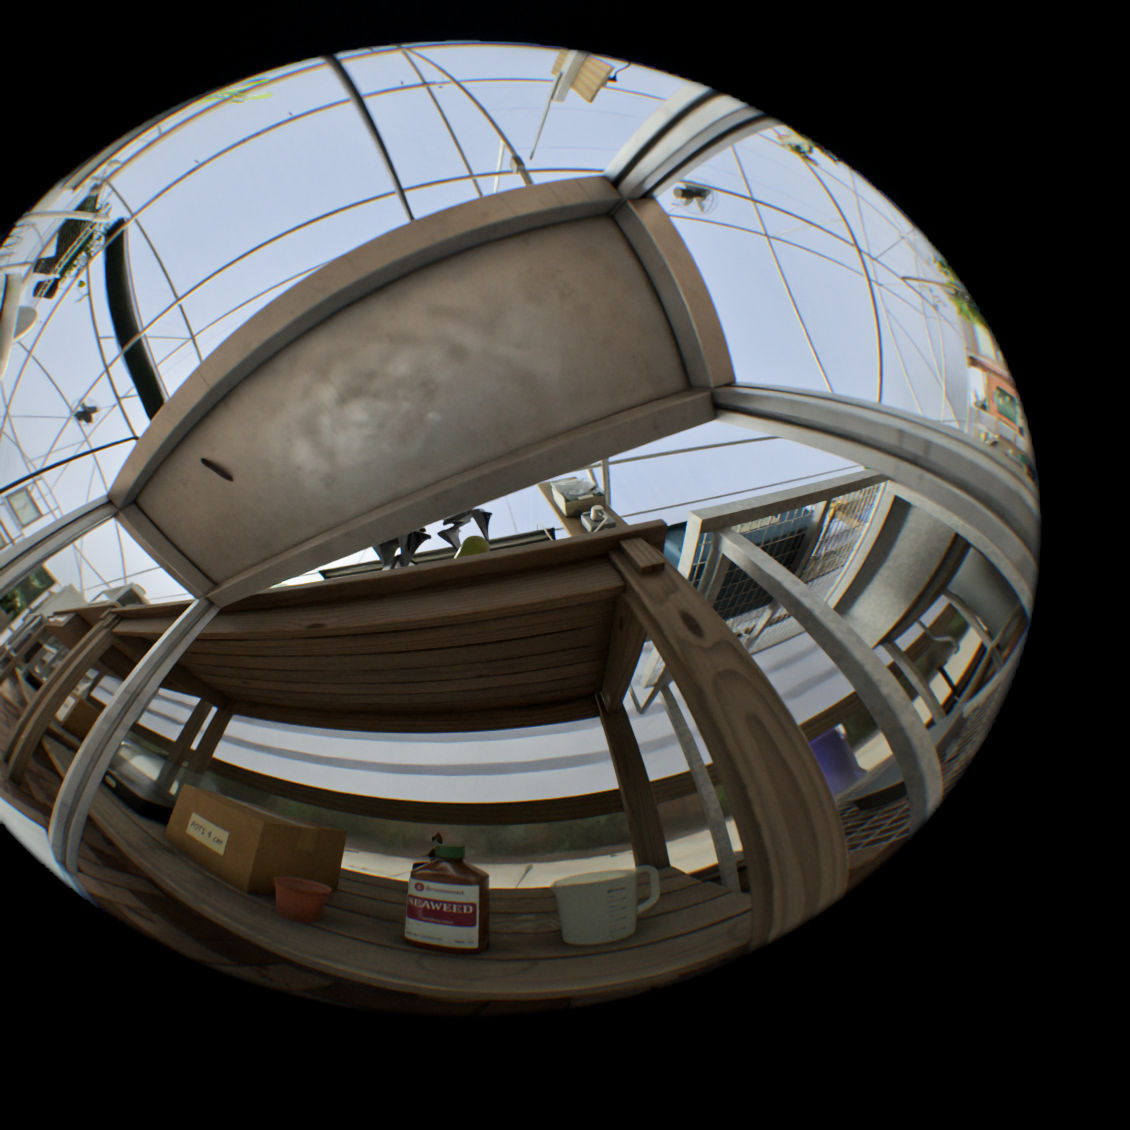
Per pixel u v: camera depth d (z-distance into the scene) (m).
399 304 0.209
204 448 0.287
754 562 0.271
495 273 0.190
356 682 0.644
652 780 0.472
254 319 0.180
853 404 0.087
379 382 0.253
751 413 0.180
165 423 0.230
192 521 0.352
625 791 0.411
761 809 0.069
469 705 0.709
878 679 0.085
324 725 0.757
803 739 0.095
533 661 0.557
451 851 0.180
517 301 0.206
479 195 1.189
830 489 0.294
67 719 0.332
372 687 0.656
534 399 0.262
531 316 0.214
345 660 0.576
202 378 0.207
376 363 0.242
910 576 0.223
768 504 0.320
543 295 0.201
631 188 0.091
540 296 0.202
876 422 0.067
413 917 0.091
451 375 0.250
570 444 0.251
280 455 0.296
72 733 0.318
